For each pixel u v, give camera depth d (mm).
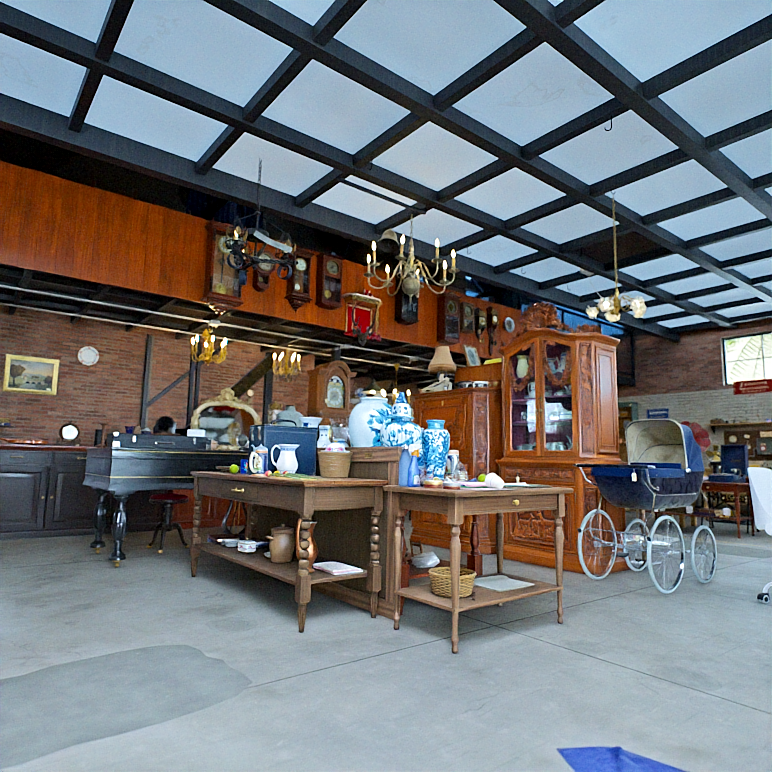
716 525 8369
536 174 4622
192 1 3087
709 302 8519
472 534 3567
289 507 2983
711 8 3058
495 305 8417
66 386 6554
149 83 3593
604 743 1744
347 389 7260
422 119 3943
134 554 4886
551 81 3672
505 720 1885
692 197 5212
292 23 3144
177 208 7581
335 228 5616
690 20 3143
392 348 7709
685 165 4661
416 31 3269
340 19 3063
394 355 8457
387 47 3400
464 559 4986
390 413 3639
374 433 3567
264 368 8057
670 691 2158
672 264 6947
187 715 1873
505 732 1801
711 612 3345
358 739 1736
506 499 2835
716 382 9750
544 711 1960
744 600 3666
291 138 4231
